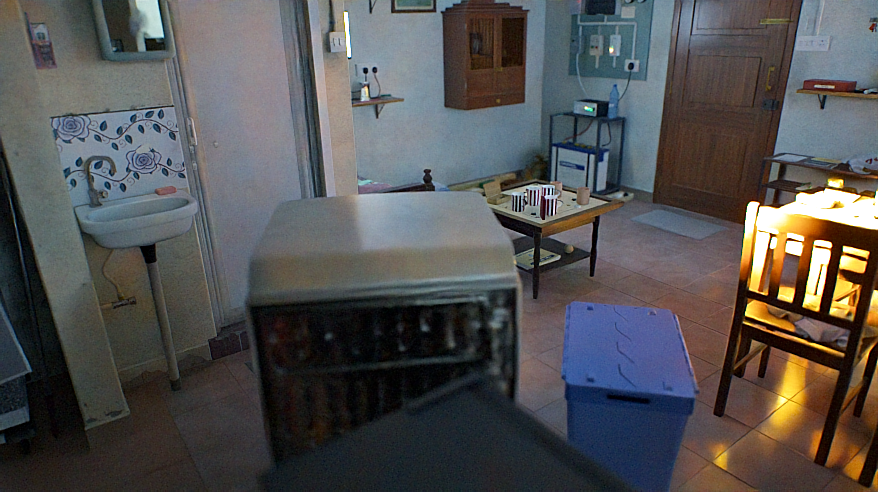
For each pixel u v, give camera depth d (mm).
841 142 3863
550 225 3160
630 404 1848
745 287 2190
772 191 4298
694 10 4466
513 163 5950
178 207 2458
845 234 1868
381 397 1690
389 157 5041
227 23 2555
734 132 4437
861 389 2256
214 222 2763
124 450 2285
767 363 2628
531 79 5772
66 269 2069
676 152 4869
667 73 4754
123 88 2336
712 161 4625
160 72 2398
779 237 2038
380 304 1576
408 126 5067
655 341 2105
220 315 2907
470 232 1698
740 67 4282
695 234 4368
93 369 2218
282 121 2826
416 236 1677
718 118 4502
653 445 1904
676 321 2233
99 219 2304
